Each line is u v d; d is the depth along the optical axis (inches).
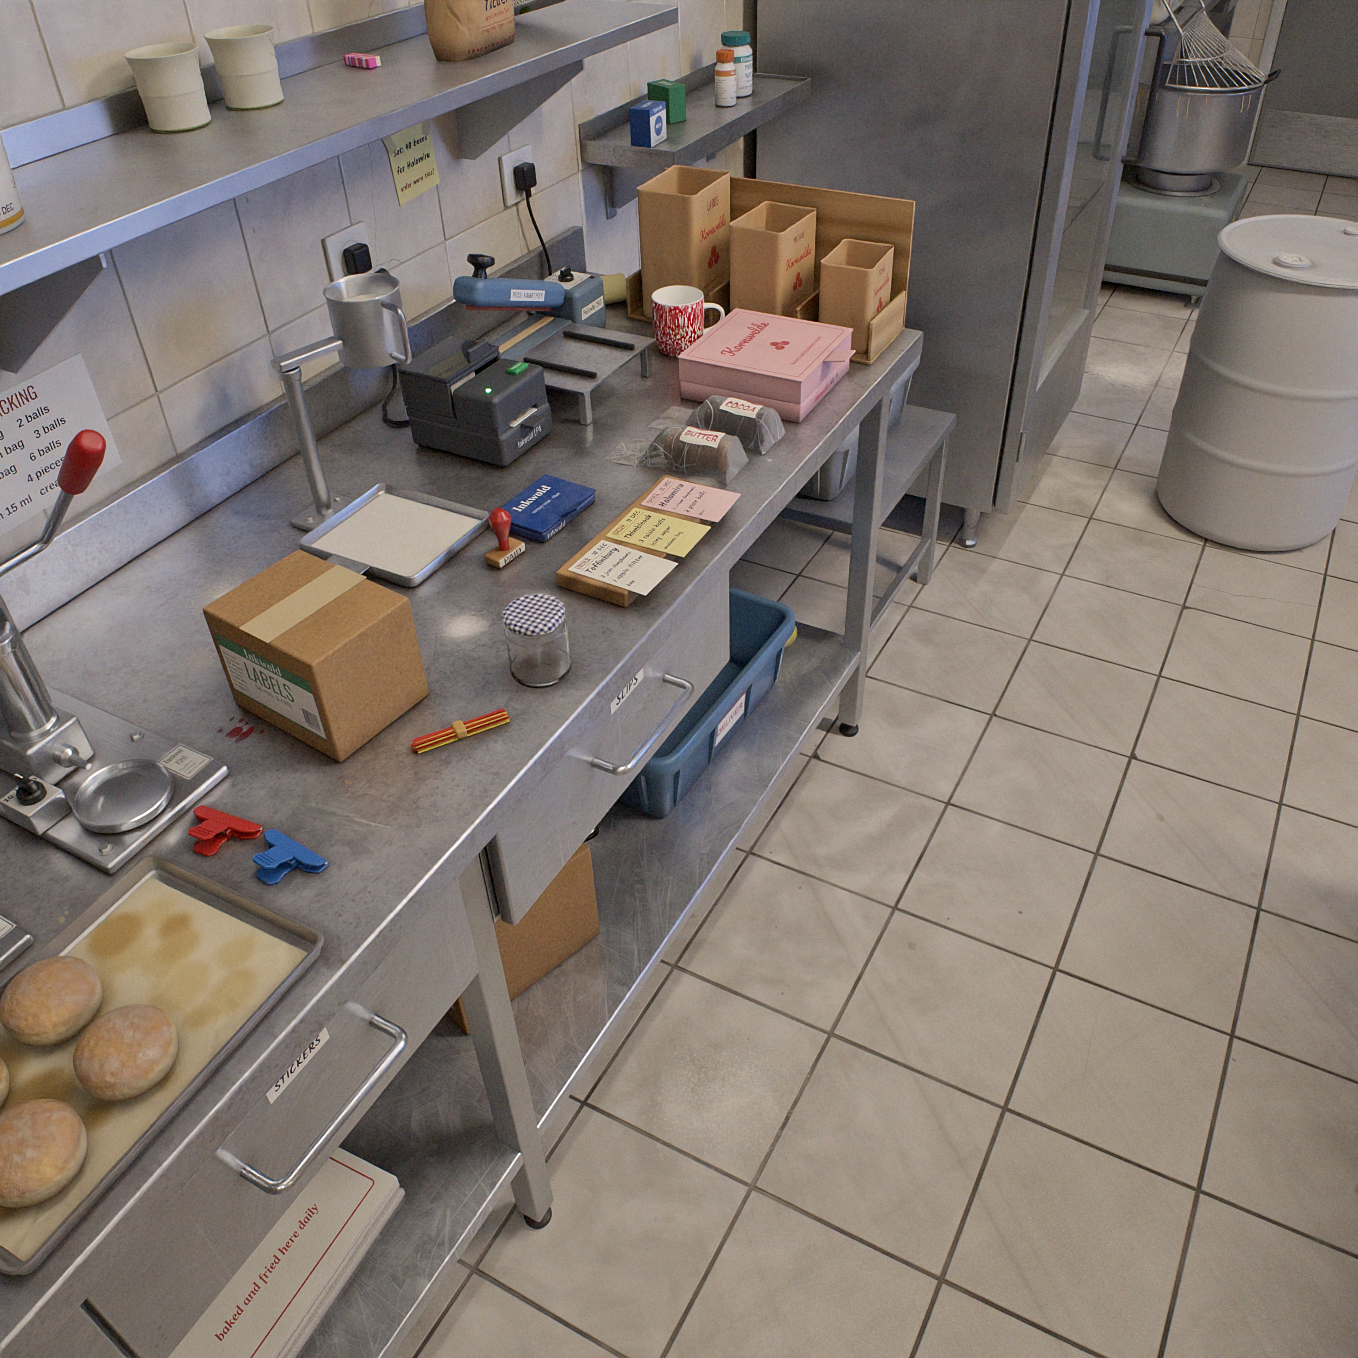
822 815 91.70
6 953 38.97
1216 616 109.97
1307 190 207.15
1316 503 113.15
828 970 80.37
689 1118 72.12
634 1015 78.08
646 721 57.16
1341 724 97.84
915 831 90.10
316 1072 40.50
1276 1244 64.67
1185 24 152.17
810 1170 69.24
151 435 58.41
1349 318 101.20
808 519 92.79
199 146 48.88
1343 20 198.40
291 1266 54.23
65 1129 32.56
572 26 66.12
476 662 51.22
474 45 59.58
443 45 59.44
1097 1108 71.66
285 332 64.29
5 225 40.82
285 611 45.80
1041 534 121.71
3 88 46.75
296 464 65.59
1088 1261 64.45
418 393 63.97
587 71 81.72
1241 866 86.26
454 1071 64.59
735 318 72.81
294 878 41.87
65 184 45.40
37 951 38.61
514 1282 64.61
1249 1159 68.65
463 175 73.48
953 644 107.85
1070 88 89.39
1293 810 90.44
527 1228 66.99
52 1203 32.43
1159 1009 77.08
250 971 38.56
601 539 56.98
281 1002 37.76
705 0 92.75
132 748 46.81
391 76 57.73
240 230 59.59
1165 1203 66.82
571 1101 73.24
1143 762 95.22
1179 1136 69.99
